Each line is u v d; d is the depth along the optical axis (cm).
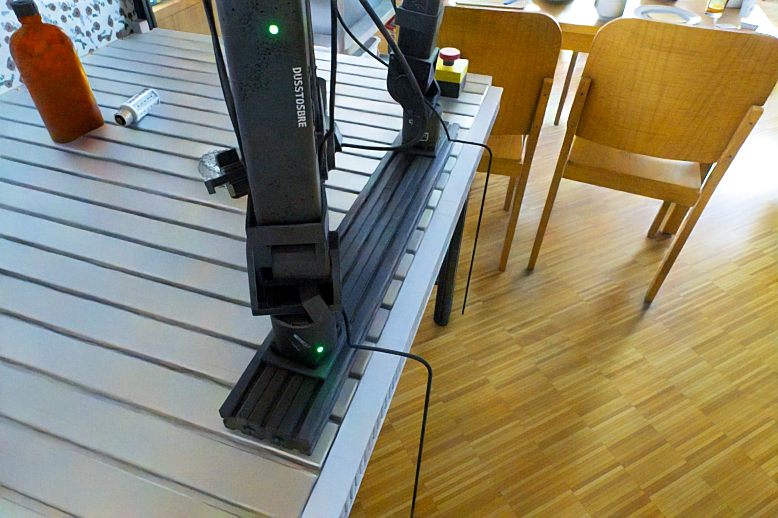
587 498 121.4
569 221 202.0
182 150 84.1
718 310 167.5
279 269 42.2
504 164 151.2
